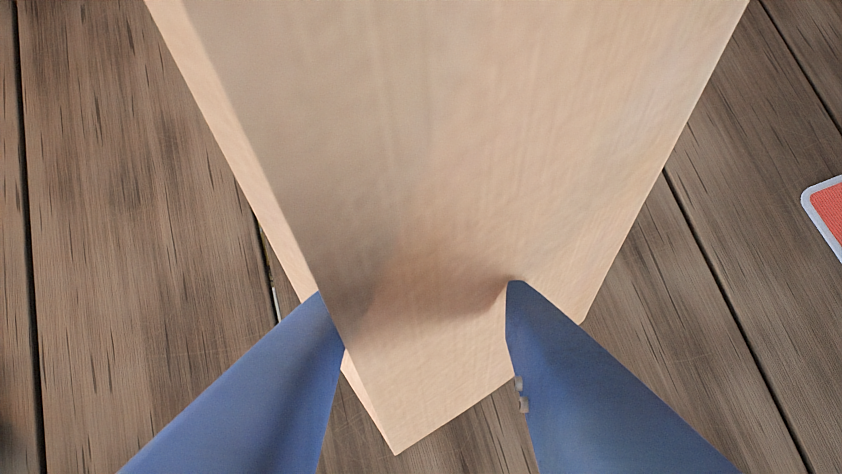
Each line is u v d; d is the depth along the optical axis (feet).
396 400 0.583
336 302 0.350
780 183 2.186
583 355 0.365
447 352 0.560
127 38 2.297
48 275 1.946
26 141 2.120
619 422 0.293
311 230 0.279
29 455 1.747
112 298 1.927
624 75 0.356
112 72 2.238
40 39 2.278
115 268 1.964
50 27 2.300
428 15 0.225
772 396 1.929
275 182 0.238
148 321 1.905
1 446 1.753
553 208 0.446
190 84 0.386
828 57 2.408
